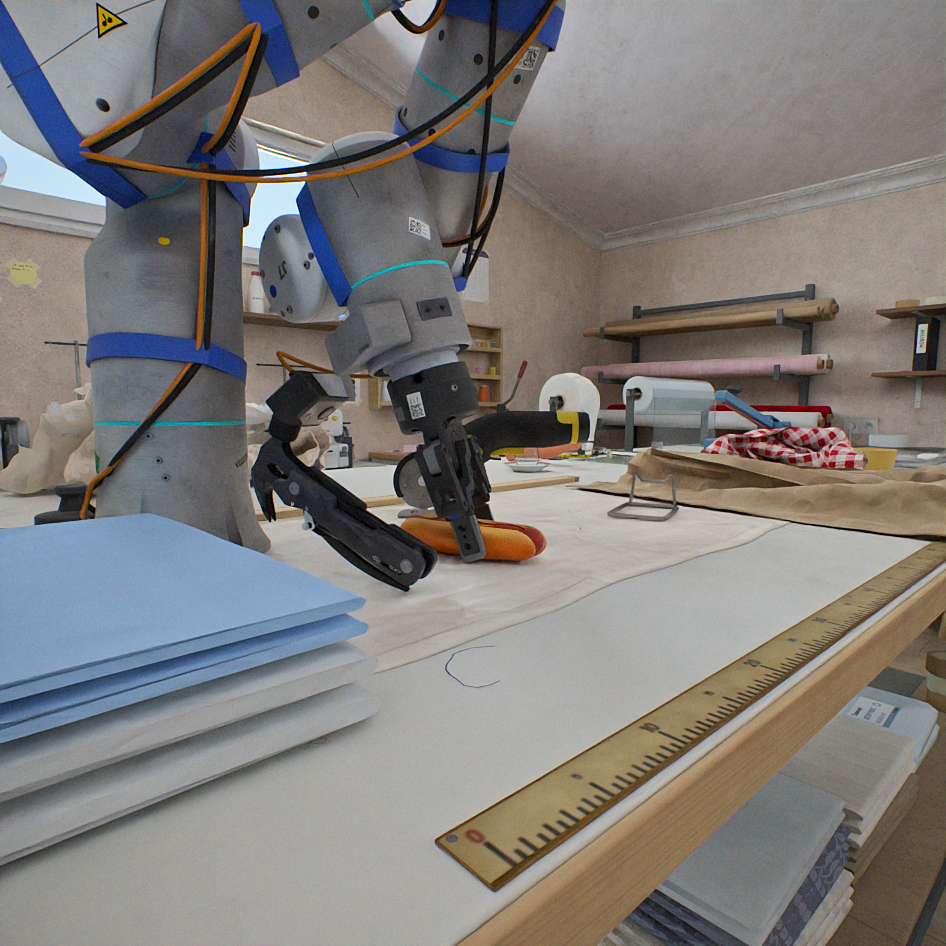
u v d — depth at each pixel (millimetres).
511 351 3906
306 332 2961
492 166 597
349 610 264
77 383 2293
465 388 544
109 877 180
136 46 406
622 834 202
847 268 3291
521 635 377
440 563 545
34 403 2258
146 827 201
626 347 4334
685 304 3985
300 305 583
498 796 220
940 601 514
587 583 485
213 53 425
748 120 2888
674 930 803
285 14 421
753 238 3639
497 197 622
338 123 2974
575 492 1000
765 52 2482
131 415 498
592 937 194
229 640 228
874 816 1065
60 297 2283
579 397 1635
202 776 217
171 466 508
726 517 783
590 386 1675
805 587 481
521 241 3881
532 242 3948
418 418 533
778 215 3518
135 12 401
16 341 2206
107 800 196
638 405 1932
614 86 2824
